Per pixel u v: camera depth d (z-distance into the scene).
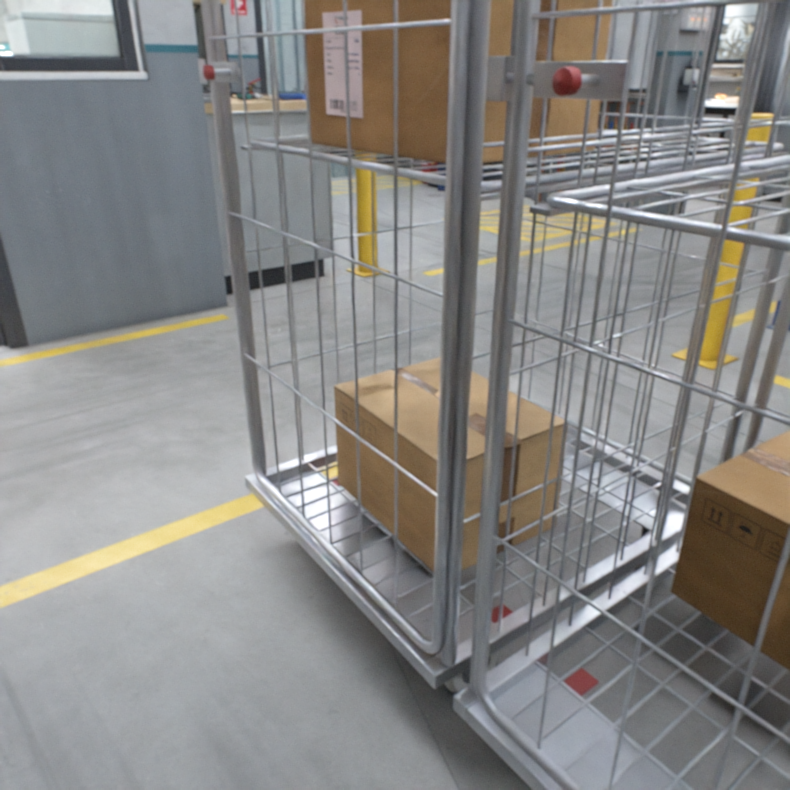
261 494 1.548
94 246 2.892
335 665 1.346
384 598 1.203
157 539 1.703
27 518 1.784
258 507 1.825
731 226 0.607
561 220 5.172
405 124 1.017
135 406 2.365
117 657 1.367
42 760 1.168
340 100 1.122
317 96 1.171
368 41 1.030
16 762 1.166
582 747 1.004
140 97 2.800
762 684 1.082
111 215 2.890
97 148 2.771
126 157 2.846
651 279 3.753
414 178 0.914
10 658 1.367
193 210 3.088
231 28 5.847
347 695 1.283
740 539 1.108
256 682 1.310
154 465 2.017
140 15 2.701
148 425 2.241
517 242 0.721
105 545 1.683
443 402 0.888
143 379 2.568
